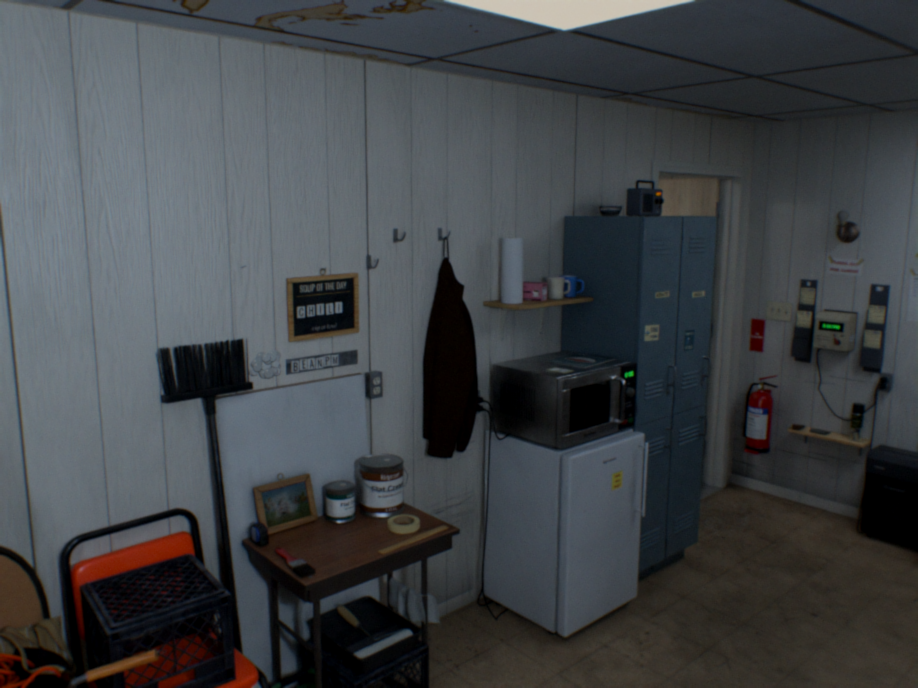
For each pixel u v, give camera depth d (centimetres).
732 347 483.7
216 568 261.7
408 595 275.6
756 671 299.2
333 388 280.9
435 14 212.0
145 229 231.0
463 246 319.3
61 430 222.3
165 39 227.7
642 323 334.3
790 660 306.7
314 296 272.7
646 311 335.2
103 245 223.5
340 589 235.7
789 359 469.3
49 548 224.3
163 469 244.5
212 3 201.4
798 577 376.5
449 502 333.3
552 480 310.0
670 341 351.4
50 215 213.0
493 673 297.5
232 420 254.7
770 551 405.3
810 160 446.6
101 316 225.7
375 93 280.1
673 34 234.9
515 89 327.8
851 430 437.1
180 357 242.1
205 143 239.9
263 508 259.4
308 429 274.4
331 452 281.2
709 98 366.0
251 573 261.2
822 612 343.6
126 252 228.1
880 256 423.7
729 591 362.4
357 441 288.8
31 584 214.5
